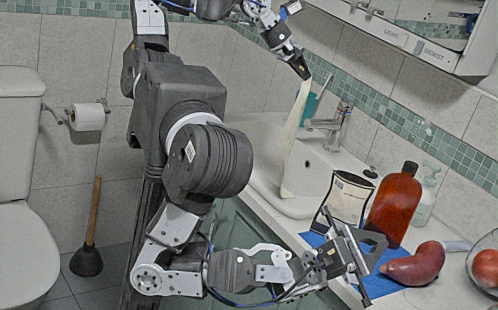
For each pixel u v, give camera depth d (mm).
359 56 1701
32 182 2107
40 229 1746
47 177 2132
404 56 1571
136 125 957
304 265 932
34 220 1777
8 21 1776
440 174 1508
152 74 895
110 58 2031
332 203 1257
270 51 2033
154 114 878
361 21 1516
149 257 889
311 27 1855
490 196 1399
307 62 1884
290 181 1722
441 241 1367
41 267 1600
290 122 1201
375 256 946
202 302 1674
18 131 1778
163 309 1900
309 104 1755
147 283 908
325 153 1664
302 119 1782
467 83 1423
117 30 1992
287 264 869
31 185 2111
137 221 1058
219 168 789
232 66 2228
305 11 1872
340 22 1750
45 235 1728
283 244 1348
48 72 1930
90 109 1979
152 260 890
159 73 896
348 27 1727
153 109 878
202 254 884
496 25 1300
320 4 1633
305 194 1672
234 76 2222
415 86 1549
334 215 1265
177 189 807
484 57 1339
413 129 1566
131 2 1105
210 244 906
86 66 1995
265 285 885
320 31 1824
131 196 2402
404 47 1412
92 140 2160
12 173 1844
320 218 1294
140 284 901
